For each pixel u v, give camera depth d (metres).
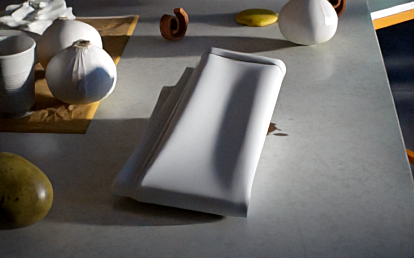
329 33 0.992
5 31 1.053
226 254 0.603
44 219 0.652
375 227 0.633
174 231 0.634
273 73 0.778
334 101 0.863
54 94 0.833
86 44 0.831
